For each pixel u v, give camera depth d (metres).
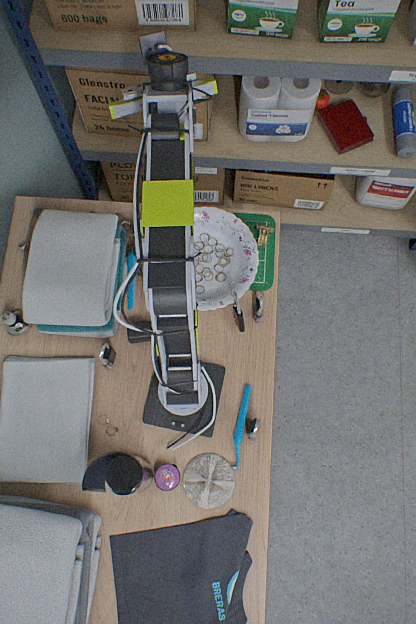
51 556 0.866
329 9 1.136
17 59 1.261
